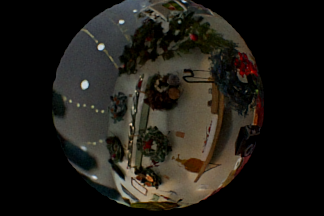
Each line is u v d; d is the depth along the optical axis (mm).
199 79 441
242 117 237
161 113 578
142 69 835
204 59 426
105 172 1027
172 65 588
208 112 381
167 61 628
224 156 253
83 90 869
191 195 233
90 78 943
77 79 748
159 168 491
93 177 684
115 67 1264
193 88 459
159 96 471
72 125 690
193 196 213
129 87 938
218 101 261
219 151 286
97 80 1049
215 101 269
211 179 232
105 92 1188
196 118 419
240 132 140
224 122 311
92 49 822
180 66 541
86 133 907
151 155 466
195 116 425
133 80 909
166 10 613
